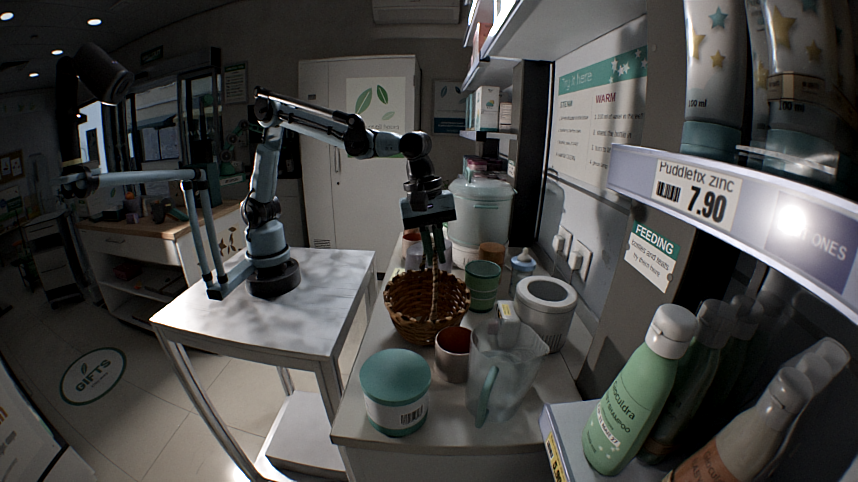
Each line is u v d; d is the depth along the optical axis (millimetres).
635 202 351
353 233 2418
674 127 266
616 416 184
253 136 2839
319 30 2456
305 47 2513
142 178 300
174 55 2505
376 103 2076
